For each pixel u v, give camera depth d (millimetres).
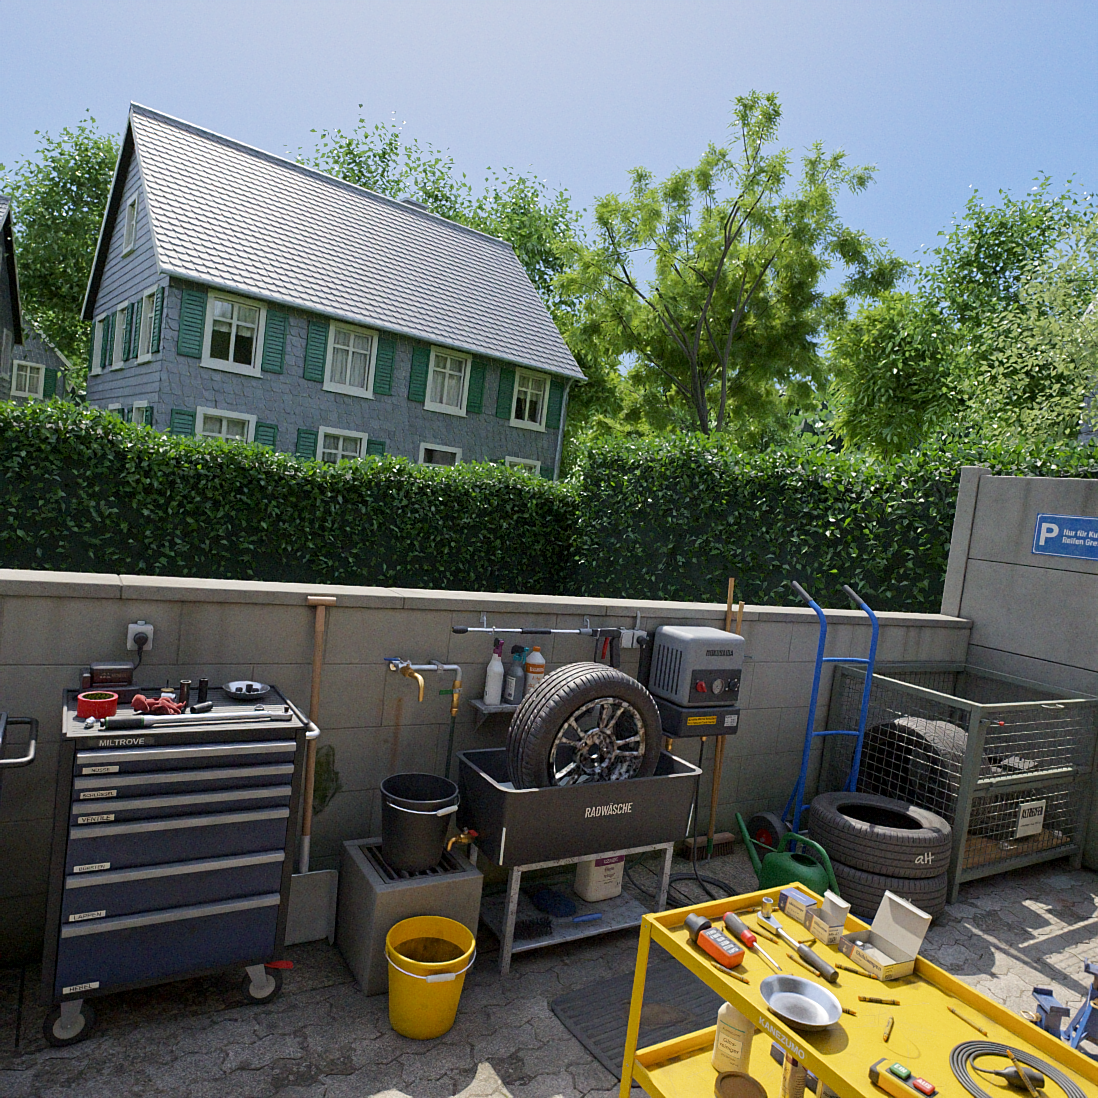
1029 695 4778
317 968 2717
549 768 2907
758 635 4119
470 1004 2624
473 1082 2279
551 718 2865
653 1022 2633
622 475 10306
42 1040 2241
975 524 5137
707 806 4065
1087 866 4449
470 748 3312
